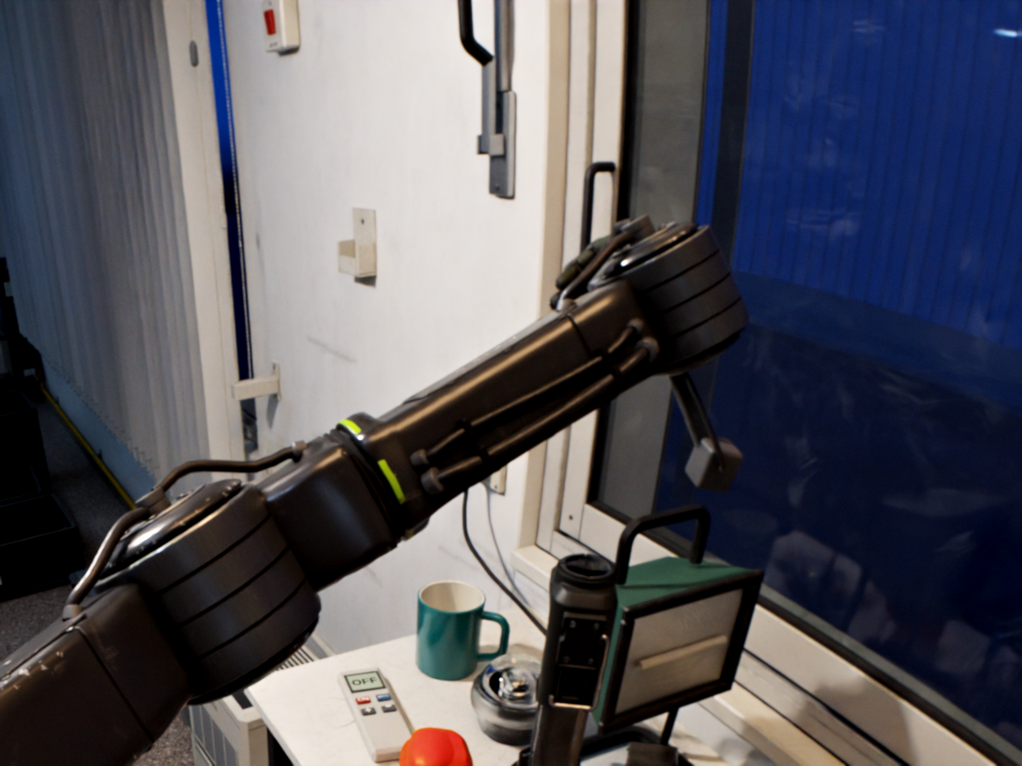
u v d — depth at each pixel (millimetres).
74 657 339
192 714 1948
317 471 392
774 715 807
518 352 383
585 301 382
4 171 3912
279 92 1388
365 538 400
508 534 1164
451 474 389
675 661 693
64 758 331
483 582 1260
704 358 385
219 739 1800
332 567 406
